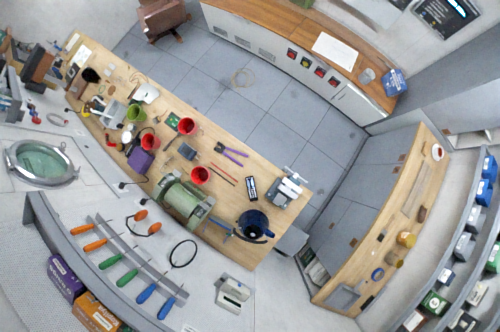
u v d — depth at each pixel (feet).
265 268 3.623
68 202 1.479
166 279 1.601
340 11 3.991
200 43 6.495
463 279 1.359
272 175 3.262
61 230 0.837
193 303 1.599
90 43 3.923
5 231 0.505
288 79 6.343
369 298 2.943
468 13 1.251
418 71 3.779
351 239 3.516
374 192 3.821
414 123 3.701
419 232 3.063
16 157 0.991
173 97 3.378
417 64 3.616
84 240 1.272
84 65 3.511
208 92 6.342
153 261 1.829
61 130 2.330
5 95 0.994
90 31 4.770
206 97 6.331
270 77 6.354
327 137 6.194
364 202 3.970
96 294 0.685
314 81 5.554
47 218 0.783
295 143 6.192
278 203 3.043
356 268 3.050
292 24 4.369
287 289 3.177
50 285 0.604
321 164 6.138
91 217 1.507
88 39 3.942
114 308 0.695
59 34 3.512
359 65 4.275
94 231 1.478
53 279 0.616
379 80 4.241
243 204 3.235
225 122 6.263
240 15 4.407
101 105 3.233
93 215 1.671
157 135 3.333
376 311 2.624
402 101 4.146
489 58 1.191
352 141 6.176
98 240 1.358
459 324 0.777
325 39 4.328
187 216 2.642
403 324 1.645
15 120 1.204
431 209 3.097
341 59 4.283
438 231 2.558
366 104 4.619
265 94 6.312
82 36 3.971
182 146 3.162
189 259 2.366
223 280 2.101
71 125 2.789
